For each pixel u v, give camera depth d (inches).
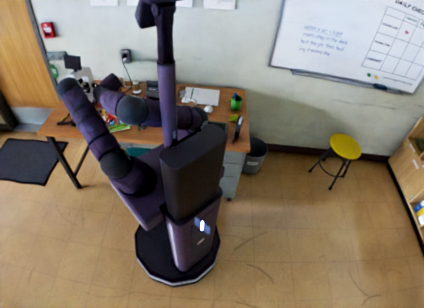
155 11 20.05
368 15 56.30
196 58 72.37
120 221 75.58
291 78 75.54
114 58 72.82
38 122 101.42
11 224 69.43
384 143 94.39
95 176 86.46
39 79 83.51
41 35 65.51
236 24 63.55
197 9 60.82
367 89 75.50
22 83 84.68
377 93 76.17
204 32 65.88
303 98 81.07
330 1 55.29
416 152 81.11
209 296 62.49
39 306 54.38
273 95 81.13
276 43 66.43
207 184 34.45
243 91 77.21
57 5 58.58
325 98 80.23
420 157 78.50
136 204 37.05
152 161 43.08
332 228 78.80
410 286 63.73
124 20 63.33
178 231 37.59
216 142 29.62
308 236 76.50
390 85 72.39
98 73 77.10
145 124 30.76
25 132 99.01
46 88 86.89
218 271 67.51
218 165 33.14
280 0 57.37
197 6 60.18
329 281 66.27
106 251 68.41
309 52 67.52
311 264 69.98
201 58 72.30
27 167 85.91
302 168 96.50
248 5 59.21
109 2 58.64
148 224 35.70
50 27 62.43
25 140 95.50
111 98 29.51
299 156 100.92
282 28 62.82
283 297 63.04
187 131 41.22
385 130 88.78
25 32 68.23
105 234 72.03
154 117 30.48
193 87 76.43
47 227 70.91
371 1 53.15
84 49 70.15
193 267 58.27
